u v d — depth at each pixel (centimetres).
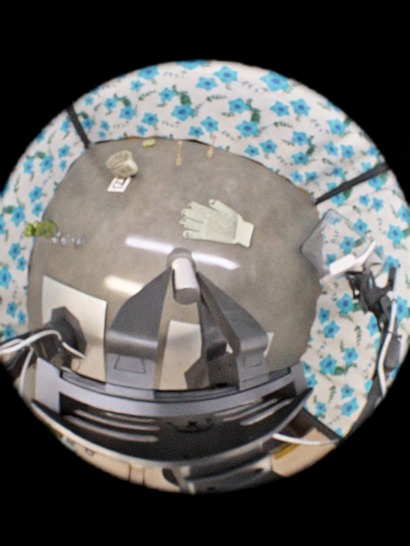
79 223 31.3
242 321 6.7
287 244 44.0
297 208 46.5
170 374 34.3
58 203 28.3
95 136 26.2
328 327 37.5
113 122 21.0
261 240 41.9
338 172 25.1
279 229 43.6
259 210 42.3
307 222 47.3
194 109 22.0
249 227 40.2
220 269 39.1
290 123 17.1
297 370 5.7
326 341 36.4
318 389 27.4
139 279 35.1
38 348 12.1
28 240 21.2
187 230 37.8
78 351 27.9
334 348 31.2
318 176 35.0
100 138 29.2
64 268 30.0
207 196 39.2
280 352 42.6
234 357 5.5
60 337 20.2
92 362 29.5
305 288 45.3
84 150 28.9
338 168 23.0
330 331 35.4
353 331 24.6
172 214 37.1
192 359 35.6
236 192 41.1
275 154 35.8
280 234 43.6
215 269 38.8
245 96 11.7
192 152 38.9
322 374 30.1
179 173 37.8
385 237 12.6
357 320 24.3
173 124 29.0
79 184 30.4
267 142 31.3
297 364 6.1
